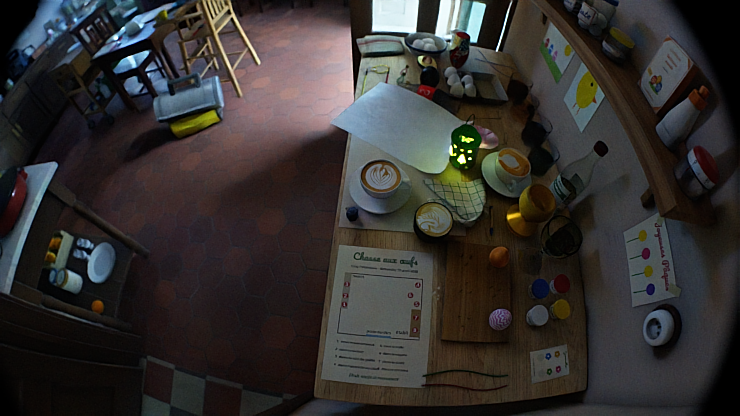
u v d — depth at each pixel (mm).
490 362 548
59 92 2163
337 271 646
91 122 2027
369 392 536
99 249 1301
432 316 599
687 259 282
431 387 535
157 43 1467
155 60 2079
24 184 656
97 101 1789
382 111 850
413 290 623
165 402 1128
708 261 233
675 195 234
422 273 639
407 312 604
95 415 778
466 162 717
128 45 1340
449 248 648
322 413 536
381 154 779
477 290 604
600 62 336
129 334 1173
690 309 259
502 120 840
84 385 763
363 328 592
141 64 1690
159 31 1447
